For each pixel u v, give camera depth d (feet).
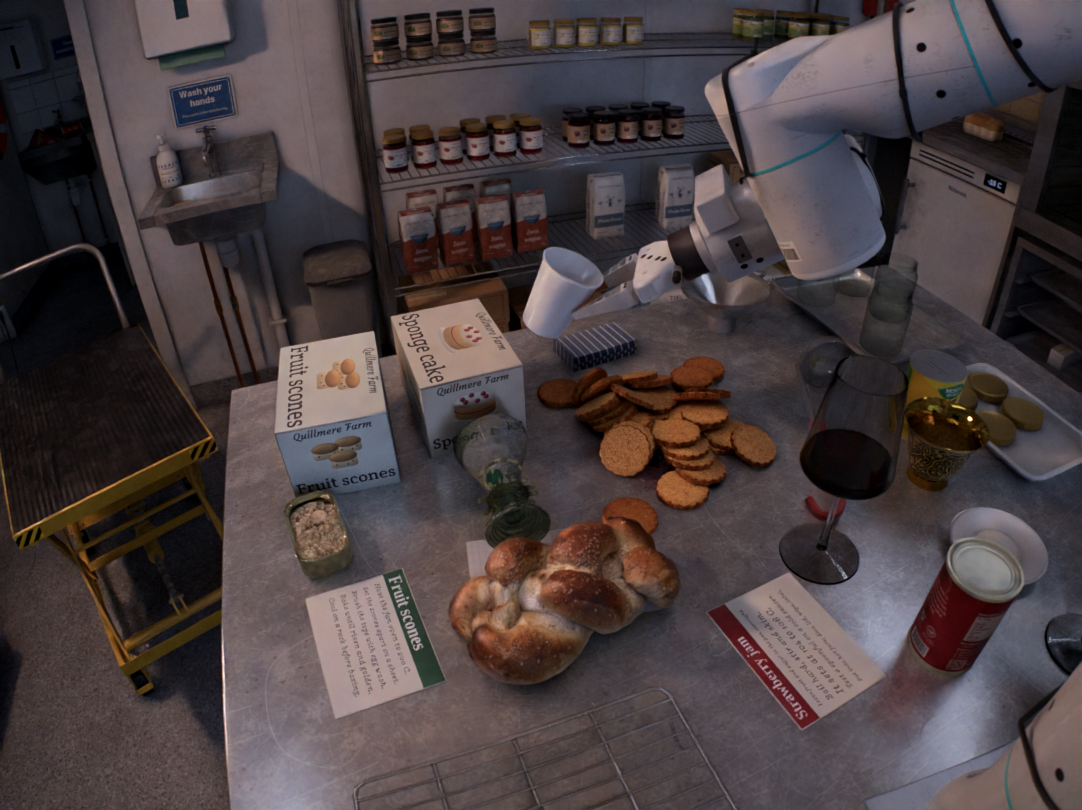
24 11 9.456
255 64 6.331
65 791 4.141
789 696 1.864
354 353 2.789
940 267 8.030
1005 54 1.370
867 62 1.588
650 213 8.982
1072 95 5.583
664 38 7.100
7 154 10.245
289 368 2.710
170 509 6.726
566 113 6.966
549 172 8.188
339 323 7.102
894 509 2.468
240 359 8.106
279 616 2.128
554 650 1.876
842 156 1.874
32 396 4.797
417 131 6.429
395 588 2.225
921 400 2.578
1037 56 1.334
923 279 8.364
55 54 10.071
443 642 2.059
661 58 7.805
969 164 7.160
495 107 7.511
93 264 12.530
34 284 11.122
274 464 2.753
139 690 4.734
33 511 3.715
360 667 1.974
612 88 7.834
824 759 1.700
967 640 1.770
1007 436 2.710
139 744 4.551
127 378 4.952
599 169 8.384
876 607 2.108
